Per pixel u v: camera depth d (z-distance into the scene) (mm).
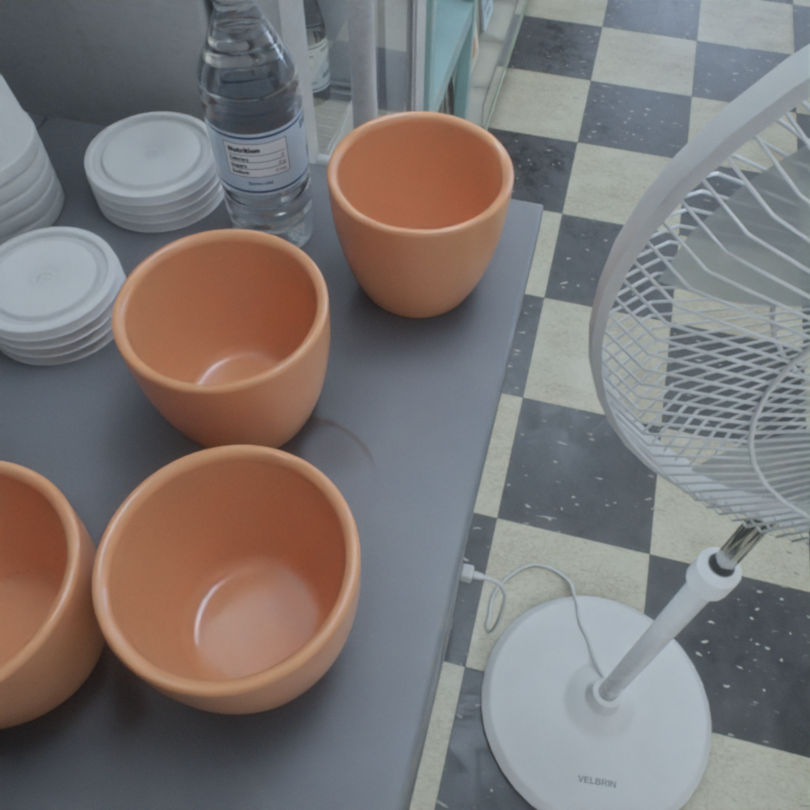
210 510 412
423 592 446
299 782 391
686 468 573
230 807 384
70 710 409
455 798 1286
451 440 503
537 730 1311
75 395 520
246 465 388
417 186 572
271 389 415
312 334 422
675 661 1383
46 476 486
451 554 459
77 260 542
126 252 594
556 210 2068
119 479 485
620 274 399
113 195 582
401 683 418
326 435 504
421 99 1185
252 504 417
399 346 545
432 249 477
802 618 1458
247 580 440
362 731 404
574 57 2457
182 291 482
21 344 518
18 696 341
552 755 1290
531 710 1329
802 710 1367
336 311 562
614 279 404
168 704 411
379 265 498
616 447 1663
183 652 409
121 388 524
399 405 517
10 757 396
